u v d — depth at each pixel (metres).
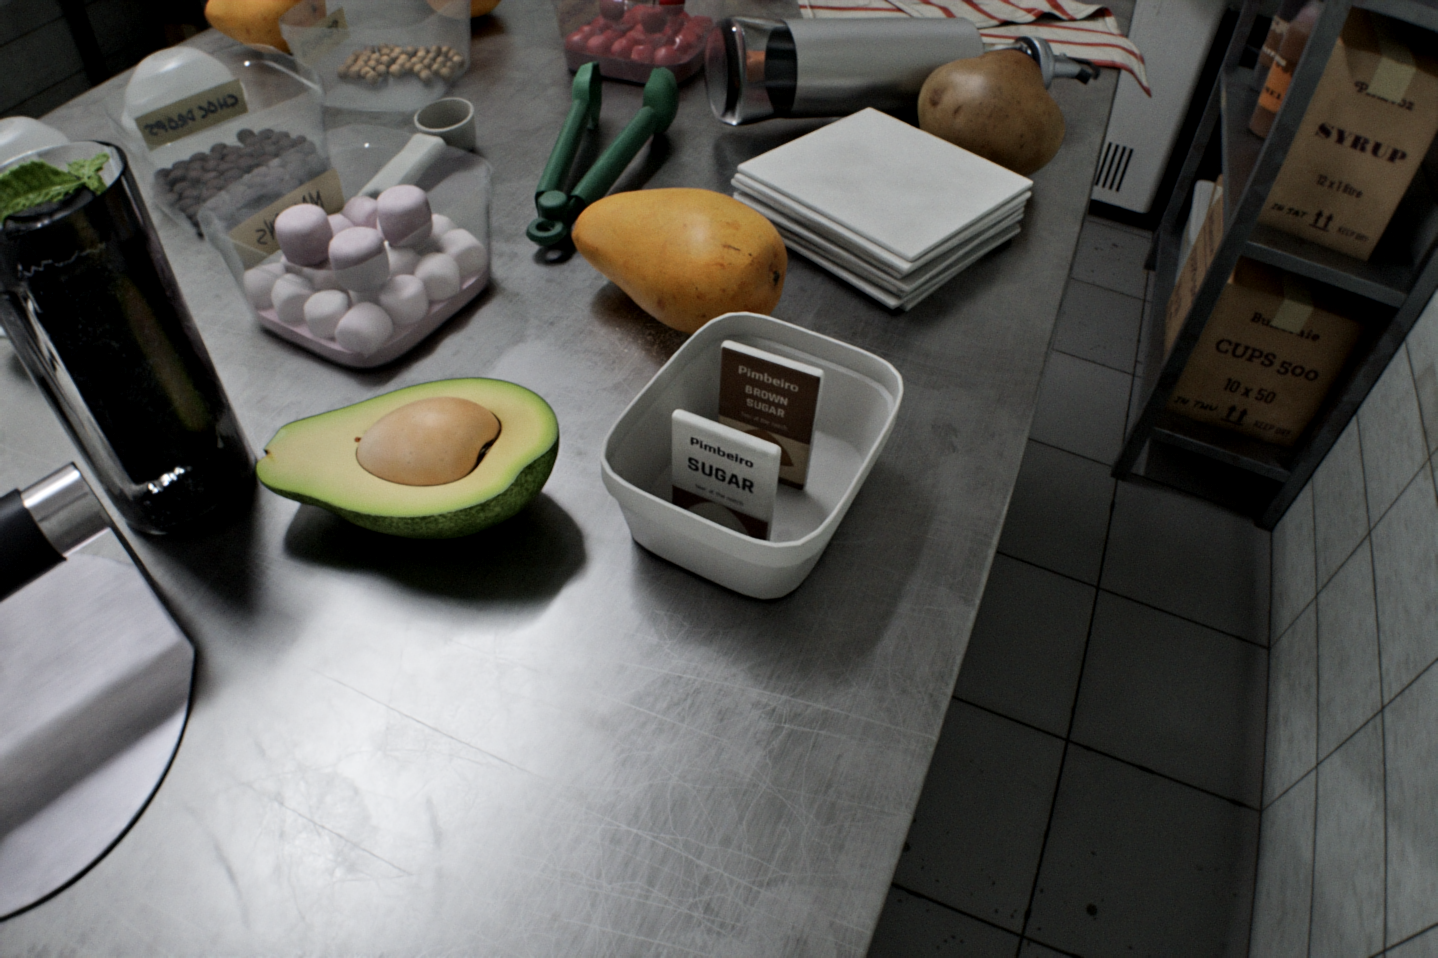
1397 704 0.912
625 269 0.411
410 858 0.260
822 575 0.338
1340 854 0.914
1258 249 1.209
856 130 0.519
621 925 0.250
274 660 0.304
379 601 0.323
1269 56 1.553
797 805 0.276
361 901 0.250
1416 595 0.951
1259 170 1.134
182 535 0.339
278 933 0.242
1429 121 1.035
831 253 0.464
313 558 0.335
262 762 0.278
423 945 0.243
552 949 0.244
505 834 0.267
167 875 0.250
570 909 0.252
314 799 0.270
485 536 0.345
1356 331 1.277
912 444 0.387
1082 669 1.323
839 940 0.248
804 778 0.283
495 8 0.736
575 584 0.331
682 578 0.335
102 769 0.269
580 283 0.459
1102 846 1.135
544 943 0.245
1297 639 1.256
